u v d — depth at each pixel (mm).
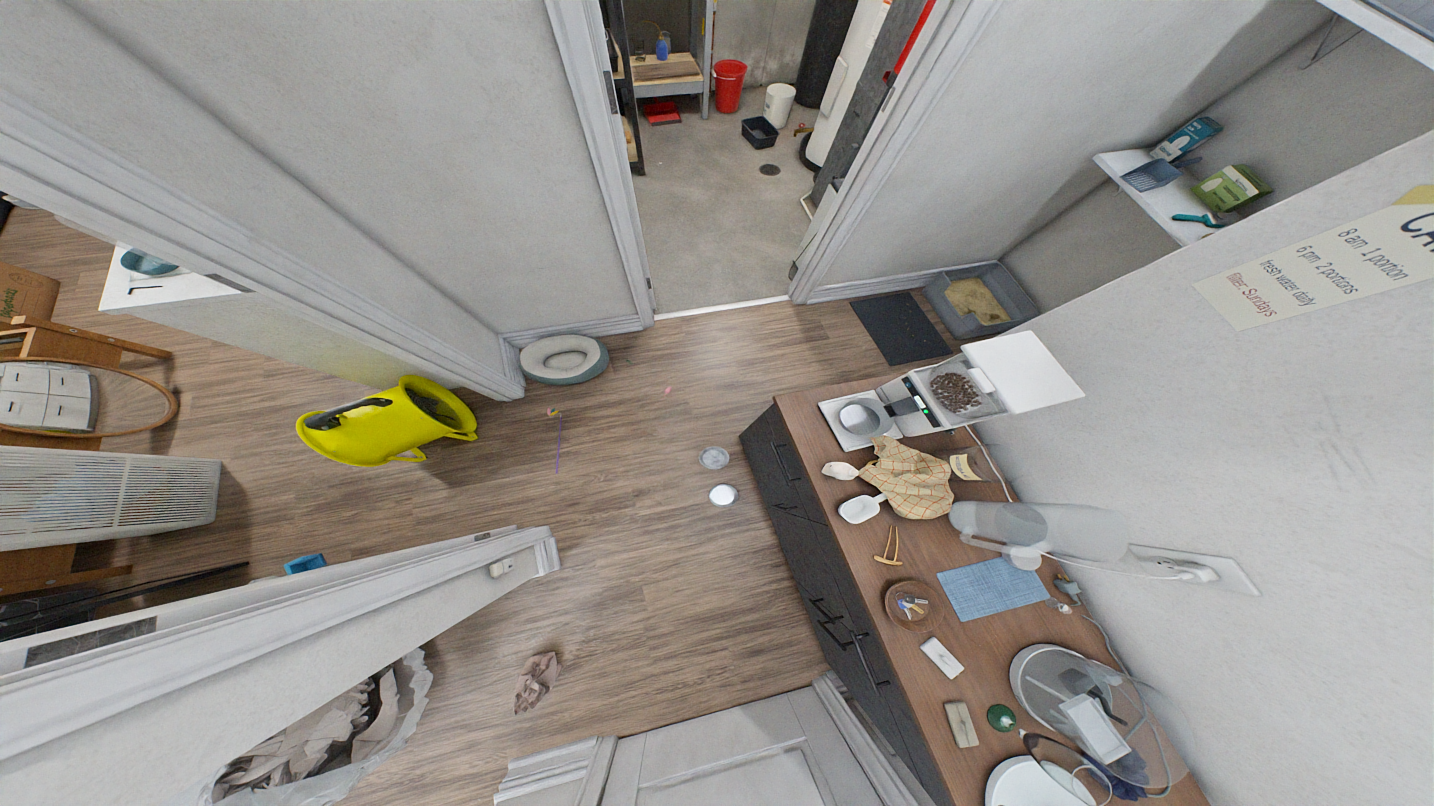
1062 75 869
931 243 1518
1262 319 387
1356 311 336
